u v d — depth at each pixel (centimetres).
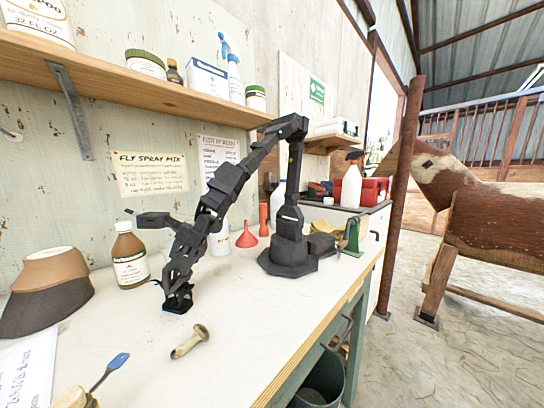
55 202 44.0
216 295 40.3
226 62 69.6
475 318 133.2
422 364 101.9
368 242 69.7
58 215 44.7
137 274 42.8
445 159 127.5
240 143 79.8
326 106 126.5
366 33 171.7
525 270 104.3
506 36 289.4
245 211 87.9
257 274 48.5
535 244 96.8
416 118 103.2
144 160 55.6
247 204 88.1
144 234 58.6
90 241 49.6
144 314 35.0
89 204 48.4
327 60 122.0
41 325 31.5
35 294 32.2
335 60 129.2
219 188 33.4
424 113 284.3
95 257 50.9
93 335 30.6
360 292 59.9
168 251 63.4
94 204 49.1
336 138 97.7
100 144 48.1
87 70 33.2
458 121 471.1
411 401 85.5
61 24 32.2
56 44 31.9
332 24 119.8
